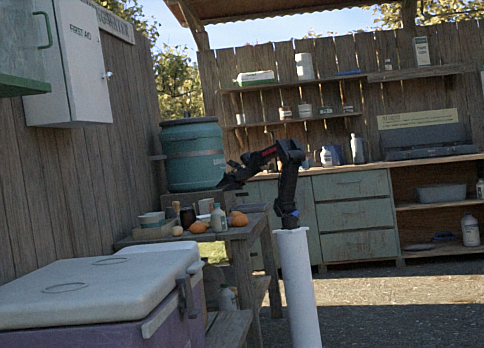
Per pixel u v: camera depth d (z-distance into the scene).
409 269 4.752
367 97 5.359
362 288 4.304
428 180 5.318
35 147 2.114
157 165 3.615
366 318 3.588
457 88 5.286
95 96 2.248
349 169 4.773
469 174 5.285
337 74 5.144
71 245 2.291
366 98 5.361
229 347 2.098
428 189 4.892
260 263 4.897
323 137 5.412
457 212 5.312
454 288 4.062
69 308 1.324
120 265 1.707
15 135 1.986
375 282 4.442
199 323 1.805
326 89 5.386
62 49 2.039
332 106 5.155
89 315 1.319
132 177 3.123
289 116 5.156
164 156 3.441
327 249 4.842
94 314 1.318
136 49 3.520
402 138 5.182
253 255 4.895
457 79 5.148
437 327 3.298
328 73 5.377
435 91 5.305
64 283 1.506
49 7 2.034
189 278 1.622
